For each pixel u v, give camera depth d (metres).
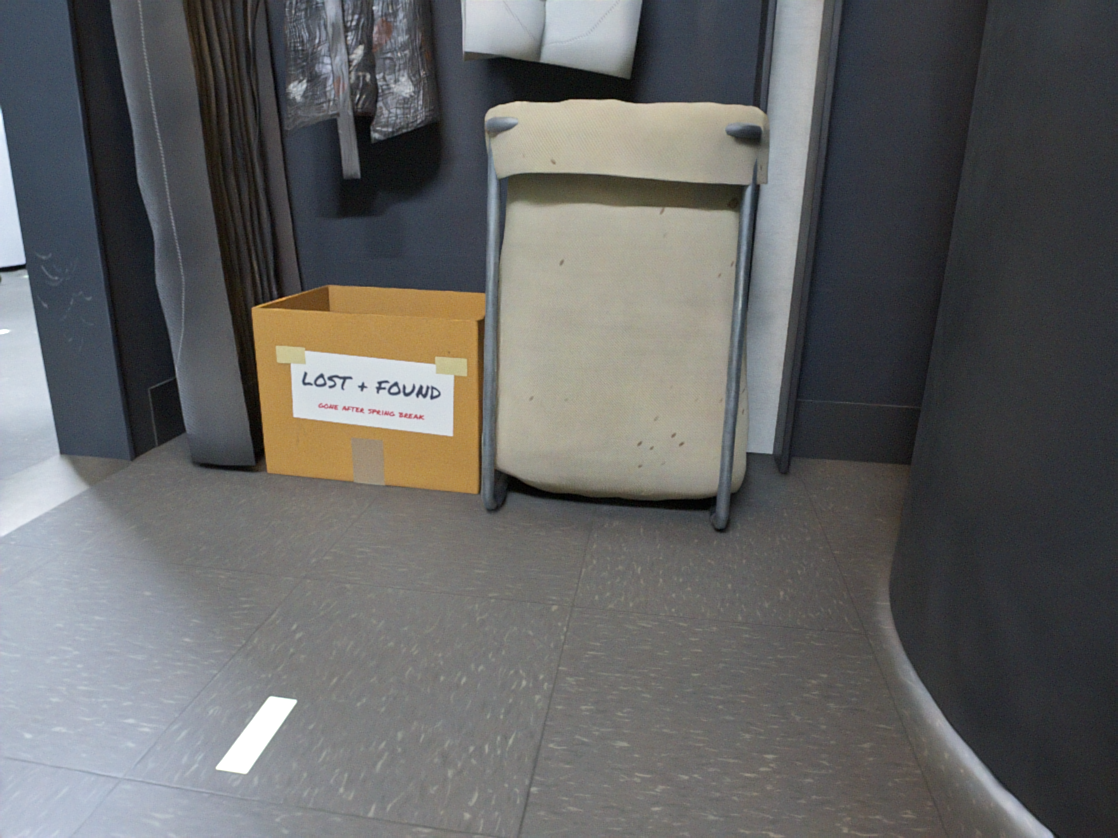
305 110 1.033
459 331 1.010
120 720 0.616
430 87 1.085
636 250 0.866
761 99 1.021
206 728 0.613
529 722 0.634
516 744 0.609
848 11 1.055
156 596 0.798
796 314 1.121
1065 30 0.496
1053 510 0.512
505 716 0.641
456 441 1.059
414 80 1.065
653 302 0.886
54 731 0.600
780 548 0.947
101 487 1.061
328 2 0.987
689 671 0.706
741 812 0.548
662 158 0.799
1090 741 0.488
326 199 1.242
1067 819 0.506
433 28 1.139
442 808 0.544
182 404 1.095
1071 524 0.497
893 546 0.959
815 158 1.047
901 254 1.144
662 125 0.787
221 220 1.070
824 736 0.626
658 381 0.920
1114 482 0.465
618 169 0.806
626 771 0.584
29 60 0.985
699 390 0.925
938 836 0.528
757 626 0.780
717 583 0.862
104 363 1.108
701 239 0.861
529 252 0.888
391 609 0.792
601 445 0.959
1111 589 0.469
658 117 0.786
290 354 1.062
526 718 0.639
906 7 1.043
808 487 1.137
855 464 1.235
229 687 0.663
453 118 1.176
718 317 0.899
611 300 0.889
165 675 0.675
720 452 0.953
